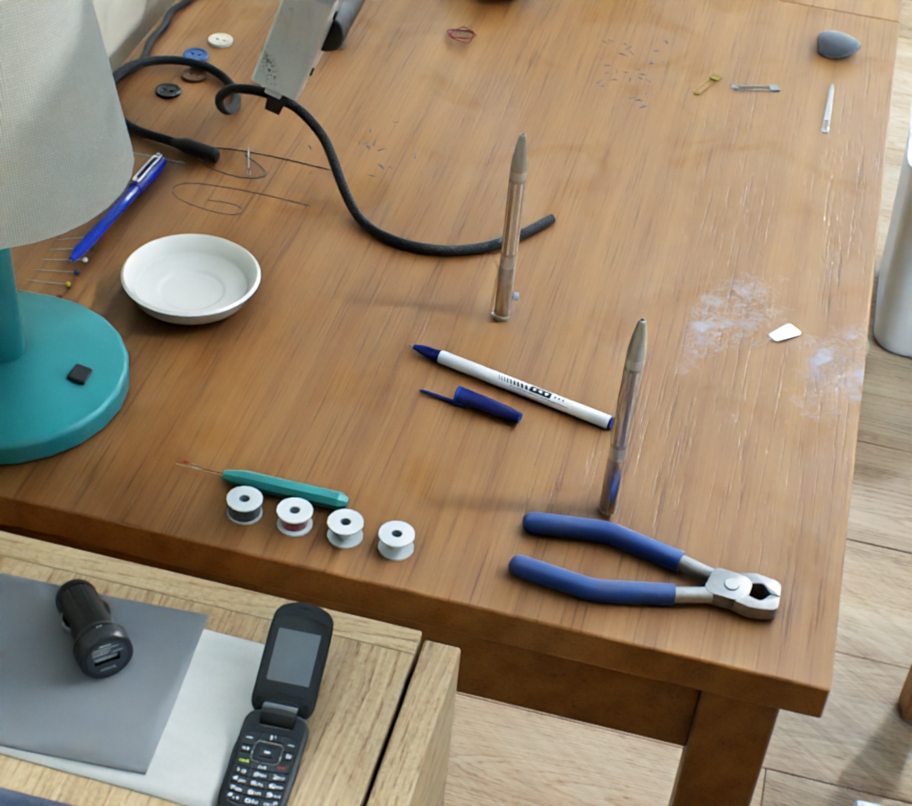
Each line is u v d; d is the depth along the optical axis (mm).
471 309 1136
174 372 1063
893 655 1946
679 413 1071
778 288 1182
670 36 1449
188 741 786
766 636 933
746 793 1007
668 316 1148
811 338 1142
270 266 1155
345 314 1121
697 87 1387
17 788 760
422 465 1016
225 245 1137
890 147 2800
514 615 931
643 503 1006
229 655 826
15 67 837
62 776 766
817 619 946
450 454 1025
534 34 1433
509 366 1094
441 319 1125
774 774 1803
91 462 995
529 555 966
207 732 790
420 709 815
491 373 1073
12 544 872
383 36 1410
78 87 871
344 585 947
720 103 1370
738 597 938
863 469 2186
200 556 961
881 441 2231
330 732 797
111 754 775
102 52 898
